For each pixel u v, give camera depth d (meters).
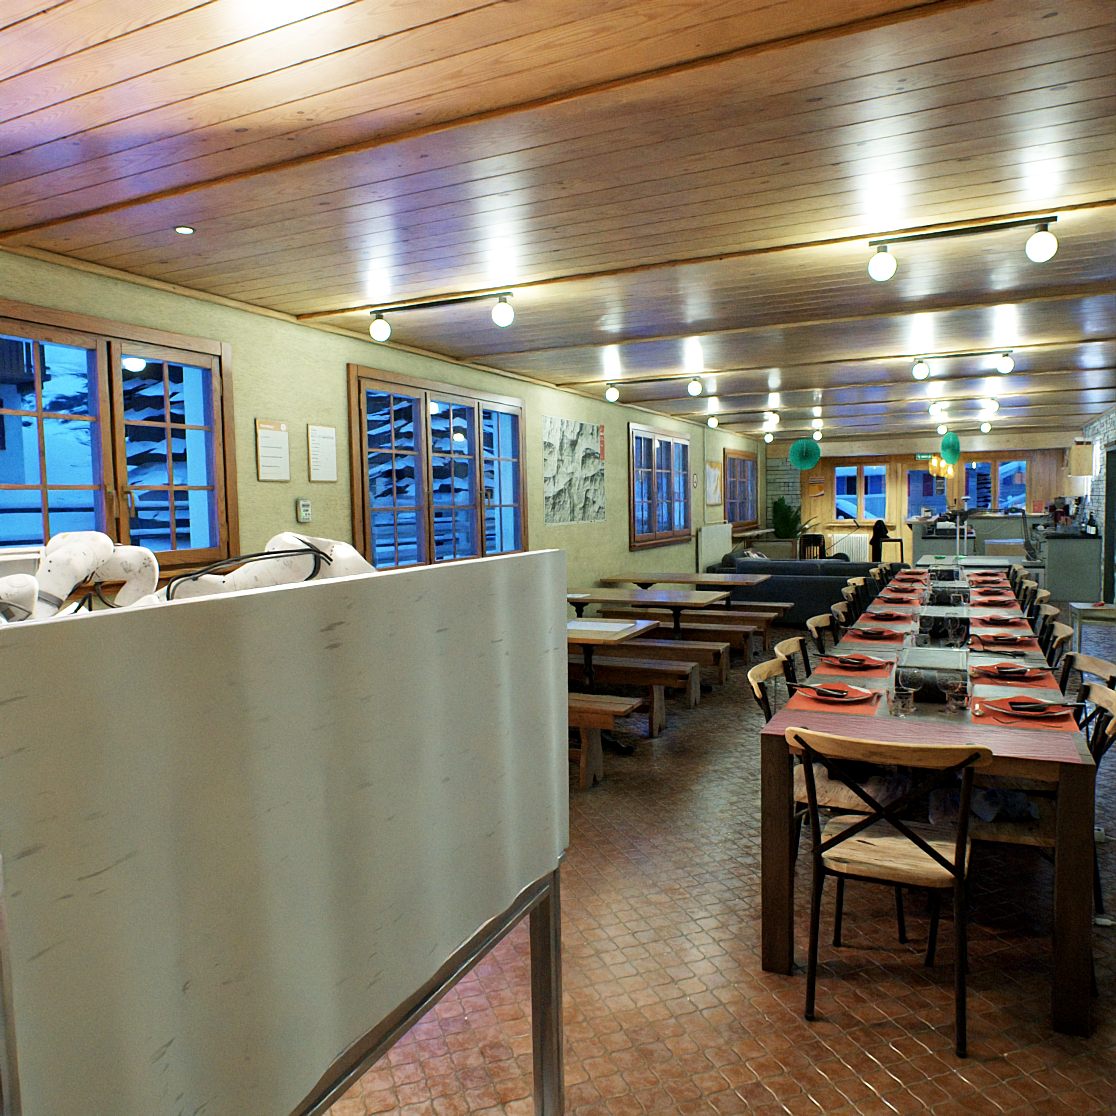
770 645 8.595
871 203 2.983
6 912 0.708
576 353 5.917
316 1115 1.092
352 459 5.017
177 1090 0.867
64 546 1.950
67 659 0.752
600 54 1.949
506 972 2.743
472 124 2.247
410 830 1.232
